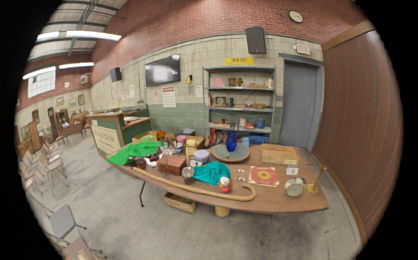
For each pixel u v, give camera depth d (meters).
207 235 0.831
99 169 1.615
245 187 0.586
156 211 1.069
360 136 0.640
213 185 0.627
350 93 0.818
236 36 1.923
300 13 1.138
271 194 0.514
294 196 0.437
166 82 2.698
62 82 2.564
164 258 0.540
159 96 2.997
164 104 3.018
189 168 0.656
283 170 0.691
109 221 0.736
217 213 1.051
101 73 3.826
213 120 2.709
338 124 1.211
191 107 2.786
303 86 1.981
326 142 1.573
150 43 2.561
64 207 0.293
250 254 0.581
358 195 0.418
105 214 0.802
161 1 1.947
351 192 0.586
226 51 2.110
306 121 2.184
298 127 2.302
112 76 2.955
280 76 1.924
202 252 0.648
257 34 1.460
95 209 0.795
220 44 2.091
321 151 1.721
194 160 0.808
